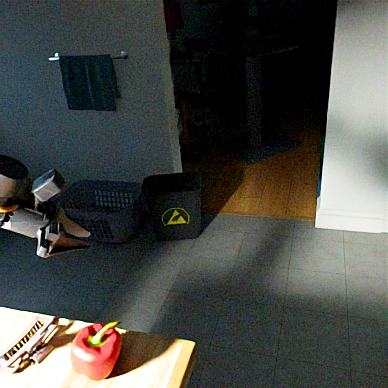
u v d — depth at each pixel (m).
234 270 2.195
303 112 4.542
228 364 1.666
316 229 2.482
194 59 3.227
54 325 0.721
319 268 2.157
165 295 2.061
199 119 3.781
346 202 2.376
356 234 2.405
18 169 0.633
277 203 2.797
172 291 2.083
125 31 2.223
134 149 2.603
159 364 0.642
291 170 3.243
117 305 2.023
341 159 2.251
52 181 0.642
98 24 2.246
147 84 2.347
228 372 1.632
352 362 1.630
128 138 2.573
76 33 2.310
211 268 2.225
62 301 2.079
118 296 2.081
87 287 2.161
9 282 2.249
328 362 1.639
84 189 2.770
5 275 2.307
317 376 1.586
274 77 6.164
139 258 2.355
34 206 0.676
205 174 3.297
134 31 2.209
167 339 0.686
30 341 0.669
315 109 4.606
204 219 2.683
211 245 2.416
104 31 2.257
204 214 2.740
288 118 4.396
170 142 2.503
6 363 0.633
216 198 2.925
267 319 1.867
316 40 6.511
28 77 2.550
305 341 1.740
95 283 2.186
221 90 4.368
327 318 1.845
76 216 2.444
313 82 5.712
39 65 2.484
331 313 1.870
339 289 2.005
